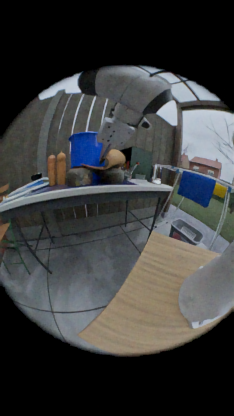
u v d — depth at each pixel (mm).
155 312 79
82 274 559
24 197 168
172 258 201
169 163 1228
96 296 415
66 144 524
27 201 174
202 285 72
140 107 72
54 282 391
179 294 104
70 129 456
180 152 1039
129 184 382
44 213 692
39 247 624
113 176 356
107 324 54
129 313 80
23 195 182
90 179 316
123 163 437
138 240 1032
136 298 111
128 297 112
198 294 65
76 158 355
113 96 53
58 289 353
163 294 114
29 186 315
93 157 380
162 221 1476
